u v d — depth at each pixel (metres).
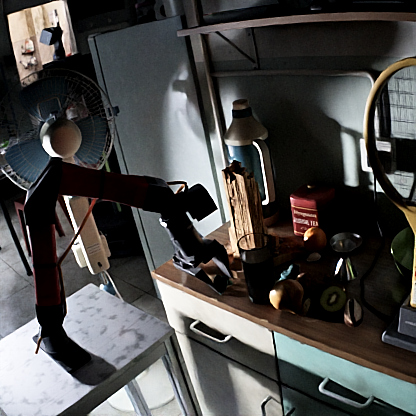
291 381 0.947
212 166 1.547
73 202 1.438
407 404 0.717
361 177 1.113
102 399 0.895
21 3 4.363
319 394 0.896
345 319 0.820
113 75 1.707
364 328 0.822
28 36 7.686
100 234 1.615
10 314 2.479
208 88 1.354
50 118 1.345
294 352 0.891
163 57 1.460
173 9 1.476
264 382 1.029
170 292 1.149
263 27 1.109
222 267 1.032
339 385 0.835
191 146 1.567
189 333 1.181
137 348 0.974
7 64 4.431
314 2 0.850
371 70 0.956
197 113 1.470
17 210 2.975
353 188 1.146
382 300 0.884
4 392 0.878
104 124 1.500
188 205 0.953
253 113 1.275
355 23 0.924
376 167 0.674
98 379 0.896
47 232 0.866
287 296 0.880
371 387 0.770
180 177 1.692
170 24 1.365
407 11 0.671
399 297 0.879
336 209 1.217
